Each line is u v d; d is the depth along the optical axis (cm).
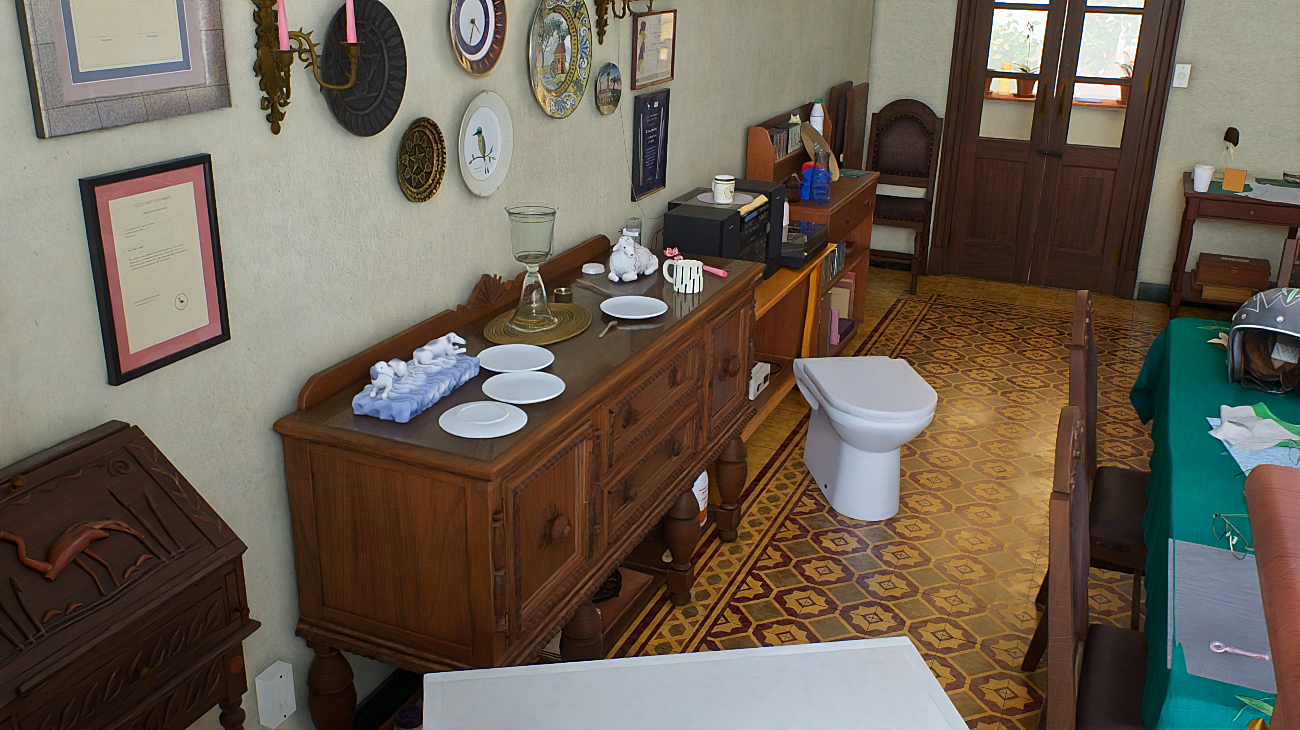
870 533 370.3
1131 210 610.8
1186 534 218.0
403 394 222.6
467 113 264.9
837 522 376.9
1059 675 206.9
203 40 190.3
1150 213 607.6
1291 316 275.6
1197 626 188.3
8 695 143.7
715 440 324.1
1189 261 607.2
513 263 302.5
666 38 369.5
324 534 227.9
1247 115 575.1
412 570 221.2
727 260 338.1
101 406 184.7
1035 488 403.3
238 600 182.3
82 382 180.5
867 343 546.4
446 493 211.5
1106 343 553.1
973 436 445.1
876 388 370.6
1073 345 279.1
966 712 284.7
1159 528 241.4
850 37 594.6
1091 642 235.1
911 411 353.2
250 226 209.6
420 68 250.4
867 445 365.5
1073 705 207.7
